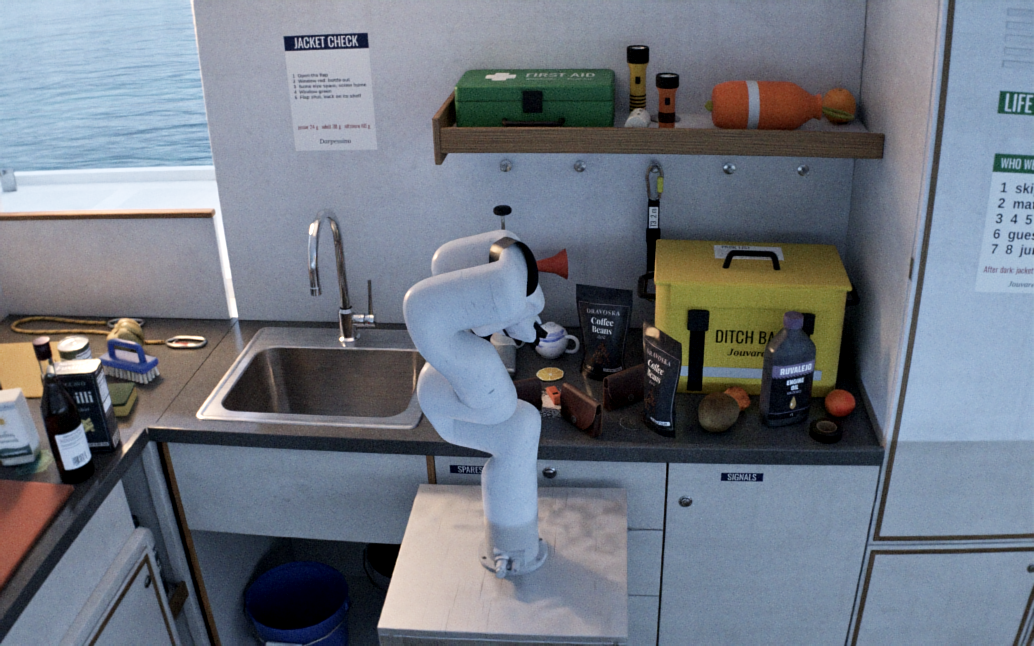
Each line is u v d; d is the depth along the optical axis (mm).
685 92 2102
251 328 2414
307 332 2381
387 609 1590
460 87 1971
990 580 1953
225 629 2285
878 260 1918
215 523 2079
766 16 2012
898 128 1759
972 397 1768
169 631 1990
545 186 2228
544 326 2221
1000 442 1804
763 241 2233
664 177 2191
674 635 2089
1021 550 1909
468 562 1697
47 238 2412
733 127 1966
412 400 2076
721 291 1953
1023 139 1547
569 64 2101
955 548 1924
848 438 1894
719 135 1892
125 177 3453
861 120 2061
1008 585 1956
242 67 2170
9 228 2411
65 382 1829
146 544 1908
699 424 1963
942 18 1478
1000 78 1508
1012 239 1625
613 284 2317
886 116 1846
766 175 2164
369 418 2013
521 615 1572
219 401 2086
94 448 1899
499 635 1537
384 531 2036
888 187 1838
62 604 1624
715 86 1970
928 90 1561
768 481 1891
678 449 1863
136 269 2425
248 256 2378
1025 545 1906
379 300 2395
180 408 2066
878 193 1918
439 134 1949
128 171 3442
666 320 2007
